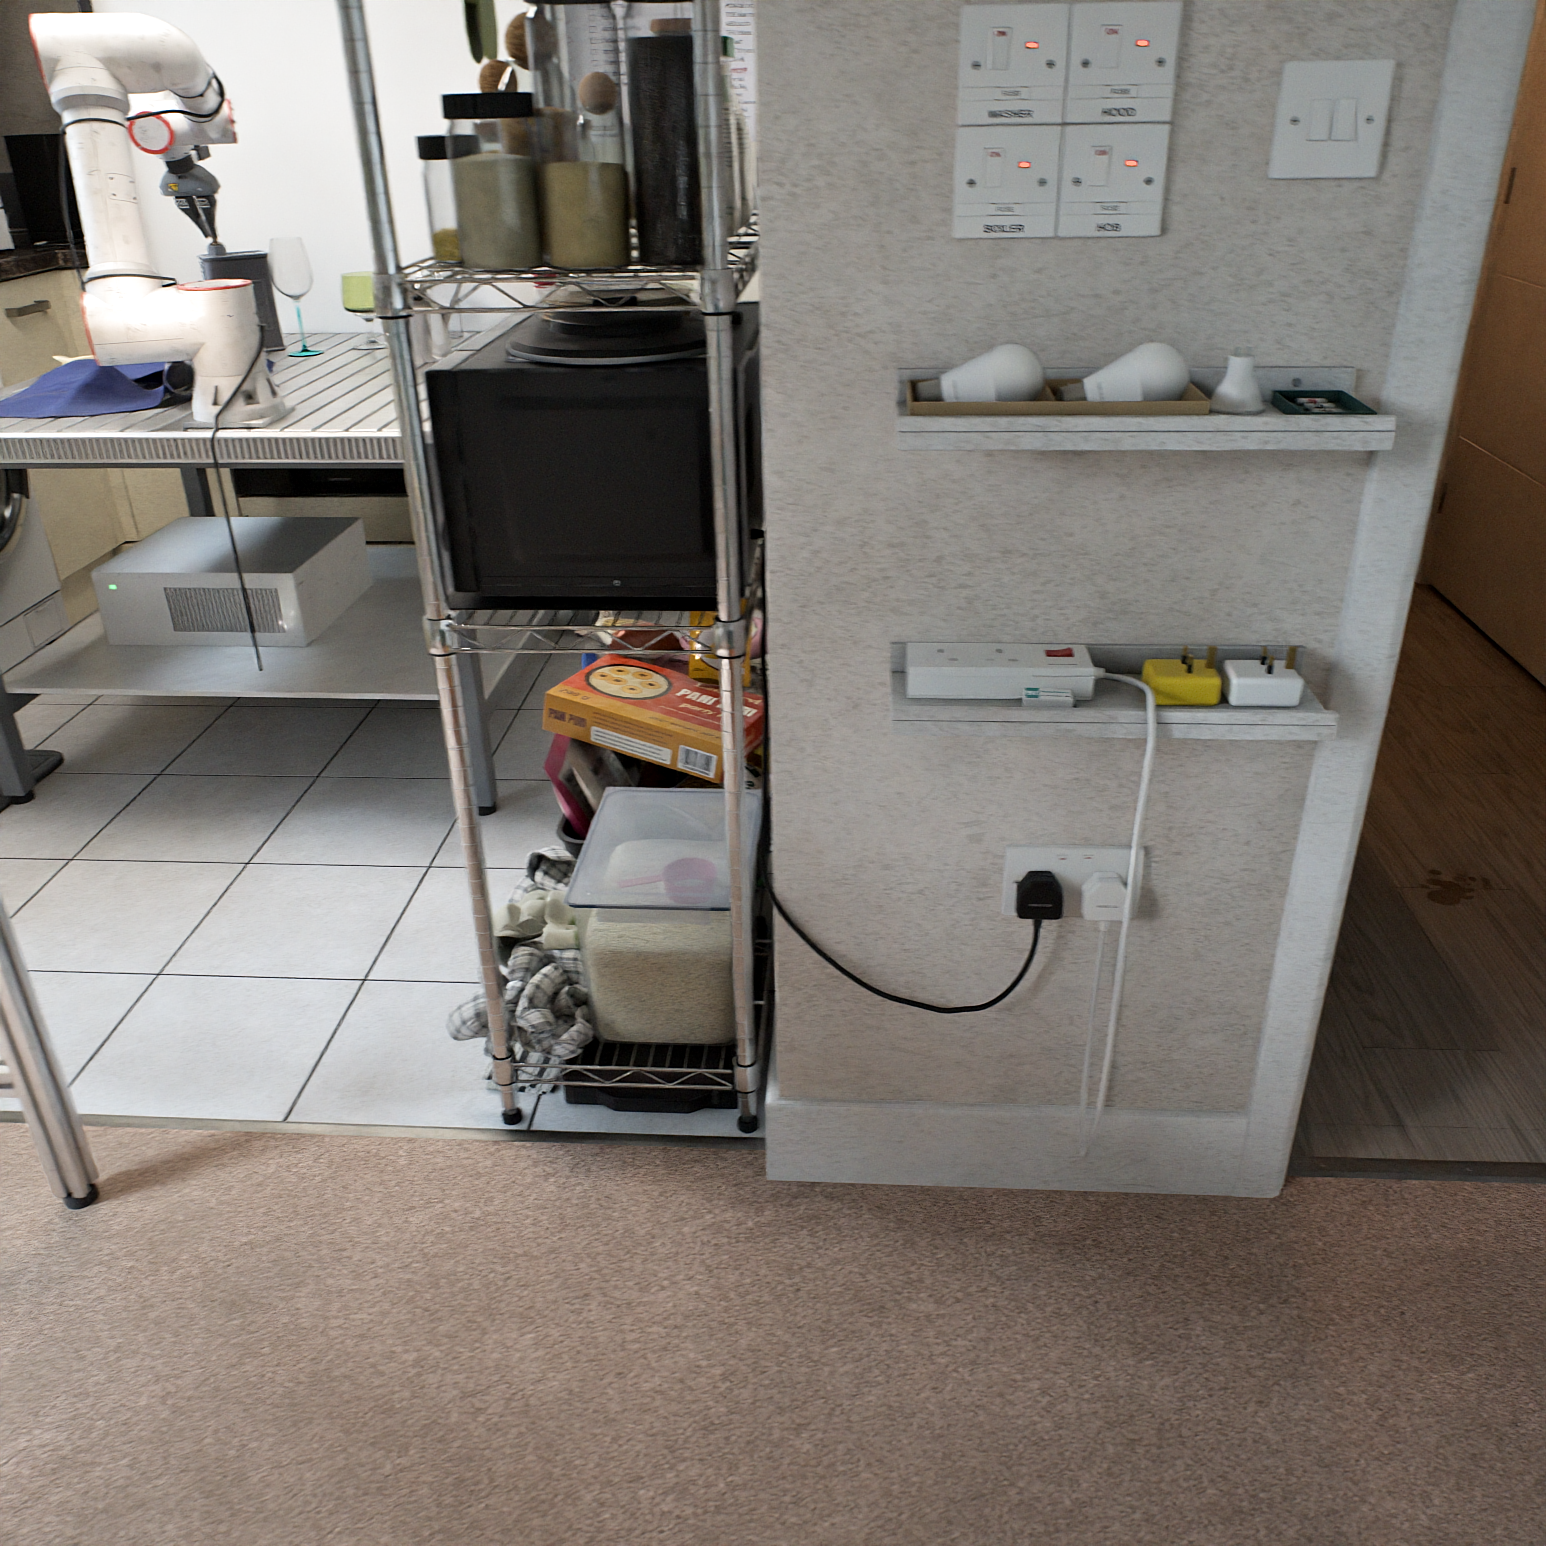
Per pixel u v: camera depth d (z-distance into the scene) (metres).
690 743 1.908
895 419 1.224
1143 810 1.243
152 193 2.962
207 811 2.550
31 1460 1.332
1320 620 1.287
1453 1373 1.392
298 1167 1.695
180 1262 1.559
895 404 1.218
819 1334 1.453
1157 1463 1.309
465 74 2.800
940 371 1.192
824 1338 1.448
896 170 1.126
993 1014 1.536
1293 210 1.120
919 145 1.116
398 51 2.789
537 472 1.381
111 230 2.088
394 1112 1.784
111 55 2.051
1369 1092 1.783
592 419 1.351
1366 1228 1.571
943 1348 1.434
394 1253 1.566
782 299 1.181
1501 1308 1.465
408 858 2.379
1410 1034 1.889
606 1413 1.370
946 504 1.258
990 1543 1.240
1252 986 1.493
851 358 1.201
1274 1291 1.492
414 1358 1.434
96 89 2.050
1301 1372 1.398
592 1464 1.319
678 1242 1.573
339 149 2.889
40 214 3.498
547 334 1.382
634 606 1.455
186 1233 1.599
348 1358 1.436
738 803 1.505
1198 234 1.133
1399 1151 1.683
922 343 1.191
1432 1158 1.671
